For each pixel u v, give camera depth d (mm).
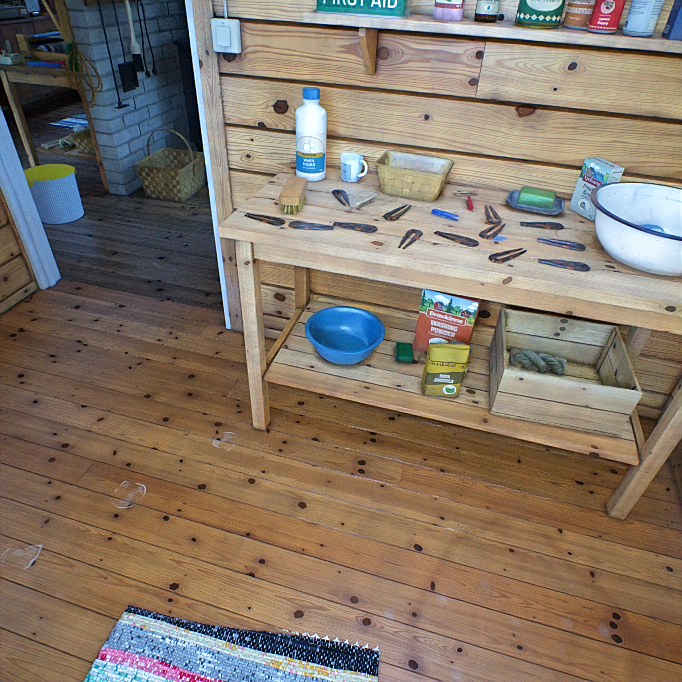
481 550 1318
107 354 1890
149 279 2328
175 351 1920
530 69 1232
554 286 1025
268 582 1229
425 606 1198
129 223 2787
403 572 1263
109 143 2895
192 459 1519
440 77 1298
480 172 1411
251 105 1479
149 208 2957
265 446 1569
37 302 2145
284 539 1322
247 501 1409
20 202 1998
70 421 1618
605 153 1295
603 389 1250
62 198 2686
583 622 1181
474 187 1435
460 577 1258
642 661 1118
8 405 1663
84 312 2100
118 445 1549
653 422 1716
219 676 1061
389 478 1490
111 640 1107
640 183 1197
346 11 1137
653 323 1048
